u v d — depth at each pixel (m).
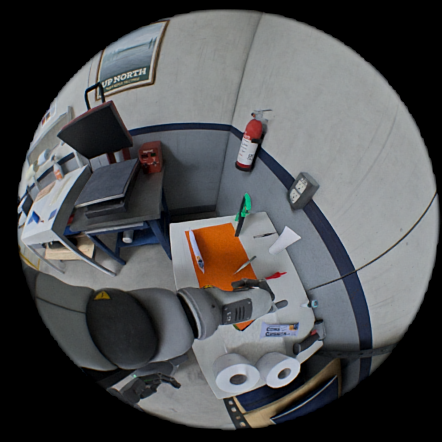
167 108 0.603
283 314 0.344
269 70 0.315
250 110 0.582
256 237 0.526
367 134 0.132
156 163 0.742
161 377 0.107
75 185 0.457
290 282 0.425
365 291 0.174
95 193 0.431
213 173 1.216
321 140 0.280
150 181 0.744
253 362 0.224
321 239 0.351
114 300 0.059
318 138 0.287
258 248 0.498
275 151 0.497
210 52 0.309
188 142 0.883
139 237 1.068
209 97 0.627
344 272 0.260
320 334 0.256
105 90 0.238
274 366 0.164
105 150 0.461
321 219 0.346
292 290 0.405
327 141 0.261
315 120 0.269
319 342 0.256
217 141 0.952
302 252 0.437
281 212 0.536
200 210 1.604
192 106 0.653
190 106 0.648
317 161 0.320
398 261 0.090
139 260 1.109
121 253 1.088
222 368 0.164
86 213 0.437
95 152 0.421
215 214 1.680
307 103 0.262
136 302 0.079
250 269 0.437
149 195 0.668
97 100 0.255
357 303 0.188
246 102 0.592
